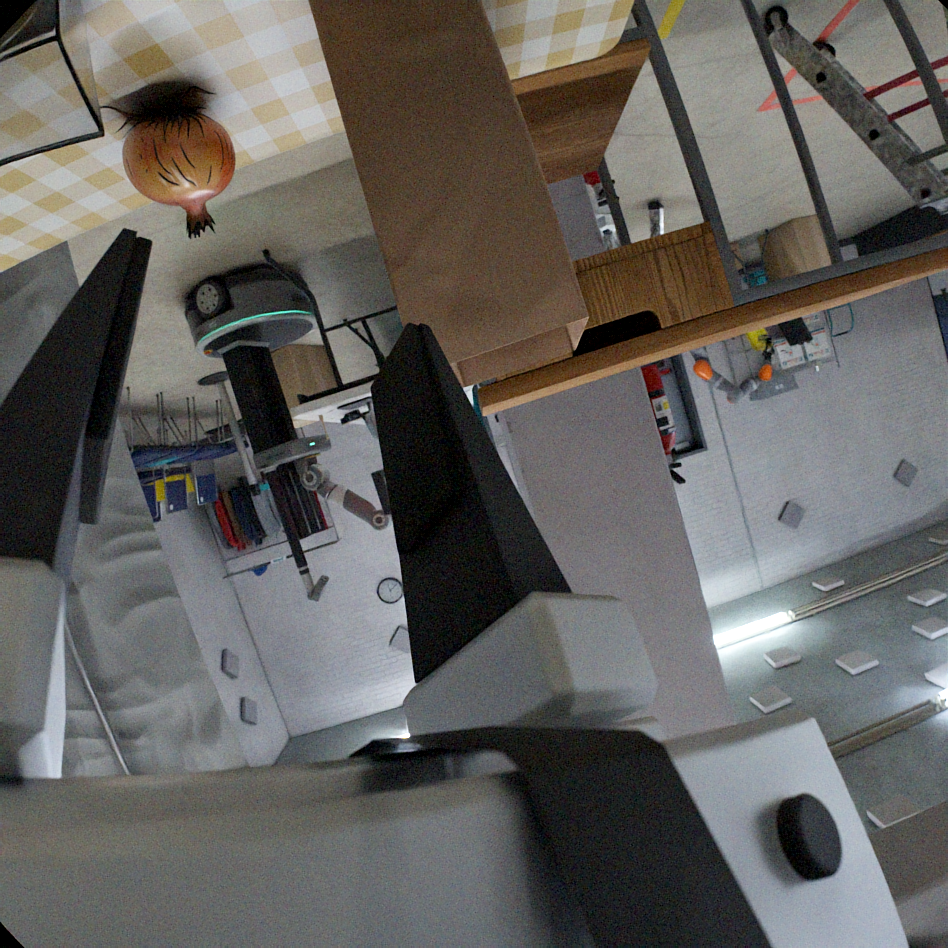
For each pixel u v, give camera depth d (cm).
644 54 91.6
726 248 93.0
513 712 5.3
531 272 29.7
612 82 98.6
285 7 30.4
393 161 29.9
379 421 8.8
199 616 629.8
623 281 93.1
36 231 42.8
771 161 314.8
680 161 278.4
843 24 173.2
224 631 673.4
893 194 497.5
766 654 568.0
